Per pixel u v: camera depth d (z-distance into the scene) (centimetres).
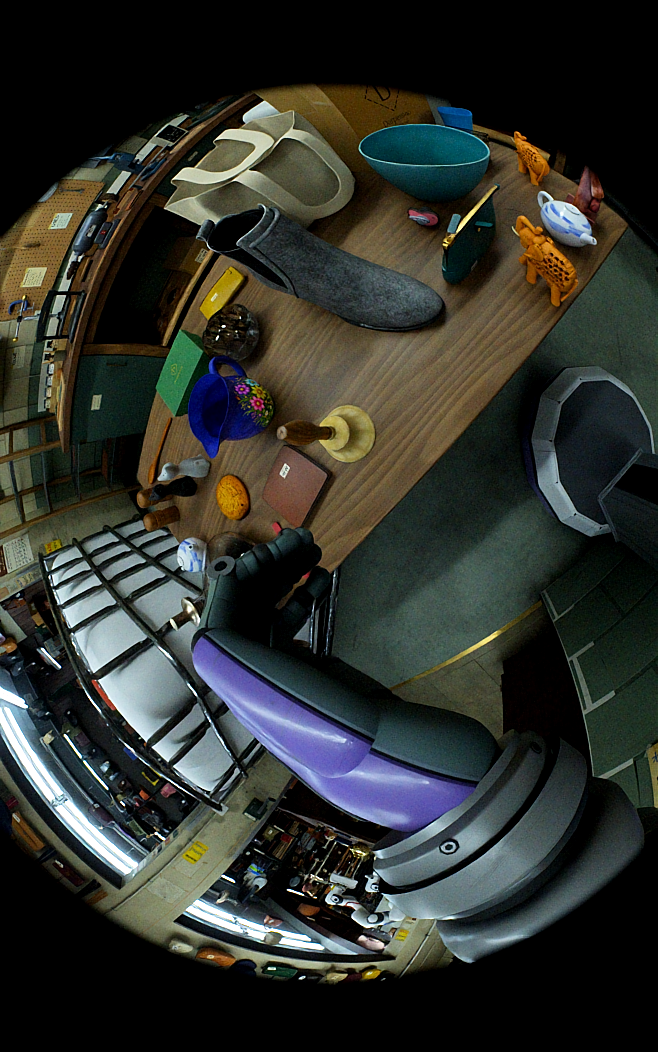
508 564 97.1
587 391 44.8
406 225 18.9
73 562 71.3
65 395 72.1
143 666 45.7
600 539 71.5
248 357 37.7
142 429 141.5
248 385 30.9
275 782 128.6
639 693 21.4
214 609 8.3
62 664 240.0
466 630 115.1
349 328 29.7
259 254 14.9
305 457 37.7
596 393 43.2
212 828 79.0
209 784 63.5
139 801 132.6
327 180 14.7
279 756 5.6
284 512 42.2
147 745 35.3
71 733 165.0
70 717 189.9
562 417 52.7
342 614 145.6
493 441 85.6
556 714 57.0
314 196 17.7
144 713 40.4
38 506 125.2
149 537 104.4
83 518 160.6
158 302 103.1
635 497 35.9
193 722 52.5
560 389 51.4
